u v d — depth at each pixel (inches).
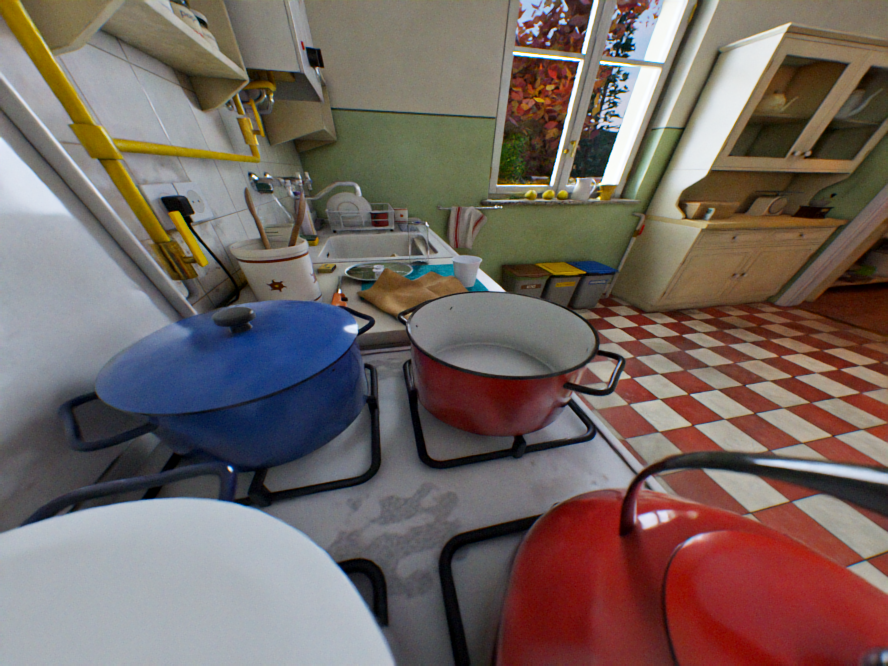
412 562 9.23
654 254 82.48
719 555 4.49
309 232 45.69
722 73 61.63
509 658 4.99
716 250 75.41
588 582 4.83
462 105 58.75
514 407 10.47
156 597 3.52
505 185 74.63
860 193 75.49
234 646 3.18
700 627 3.77
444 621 8.03
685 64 63.69
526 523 9.83
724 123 62.46
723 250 75.95
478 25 51.70
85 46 14.74
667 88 68.06
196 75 23.16
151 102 18.88
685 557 4.52
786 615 3.79
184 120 22.14
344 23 48.19
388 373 17.89
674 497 6.57
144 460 12.23
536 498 11.11
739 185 83.64
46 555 3.93
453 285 24.66
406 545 9.65
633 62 63.28
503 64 58.83
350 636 3.40
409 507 10.75
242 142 32.13
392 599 8.42
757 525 5.45
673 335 75.02
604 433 13.74
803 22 61.85
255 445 9.43
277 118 39.67
